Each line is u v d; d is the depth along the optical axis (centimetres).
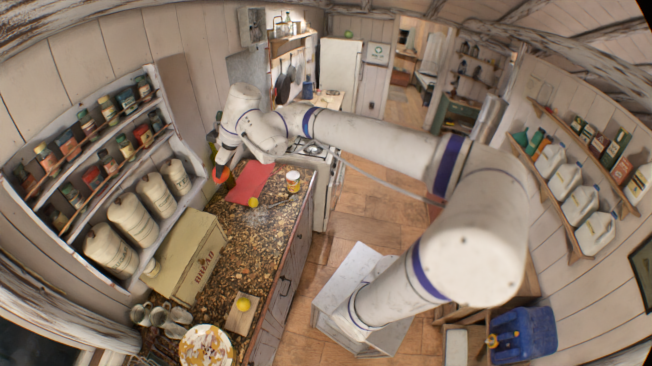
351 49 243.9
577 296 45.1
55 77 25.7
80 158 36.5
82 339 32.0
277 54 159.3
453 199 24.7
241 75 119.1
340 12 255.7
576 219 53.1
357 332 58.8
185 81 77.8
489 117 127.6
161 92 60.1
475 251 16.8
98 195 45.6
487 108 126.5
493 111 122.6
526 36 89.4
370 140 42.9
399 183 258.0
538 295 72.8
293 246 121.2
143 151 61.6
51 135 28.9
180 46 67.7
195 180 86.3
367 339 76.7
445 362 90.2
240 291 80.3
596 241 36.9
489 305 17.3
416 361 118.6
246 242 97.4
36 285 22.6
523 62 105.2
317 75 309.8
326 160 143.1
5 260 14.7
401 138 38.4
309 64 255.3
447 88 296.2
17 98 16.4
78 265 41.1
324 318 137.0
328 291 93.6
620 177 27.5
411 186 254.2
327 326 132.7
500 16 146.7
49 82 24.4
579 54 43.3
